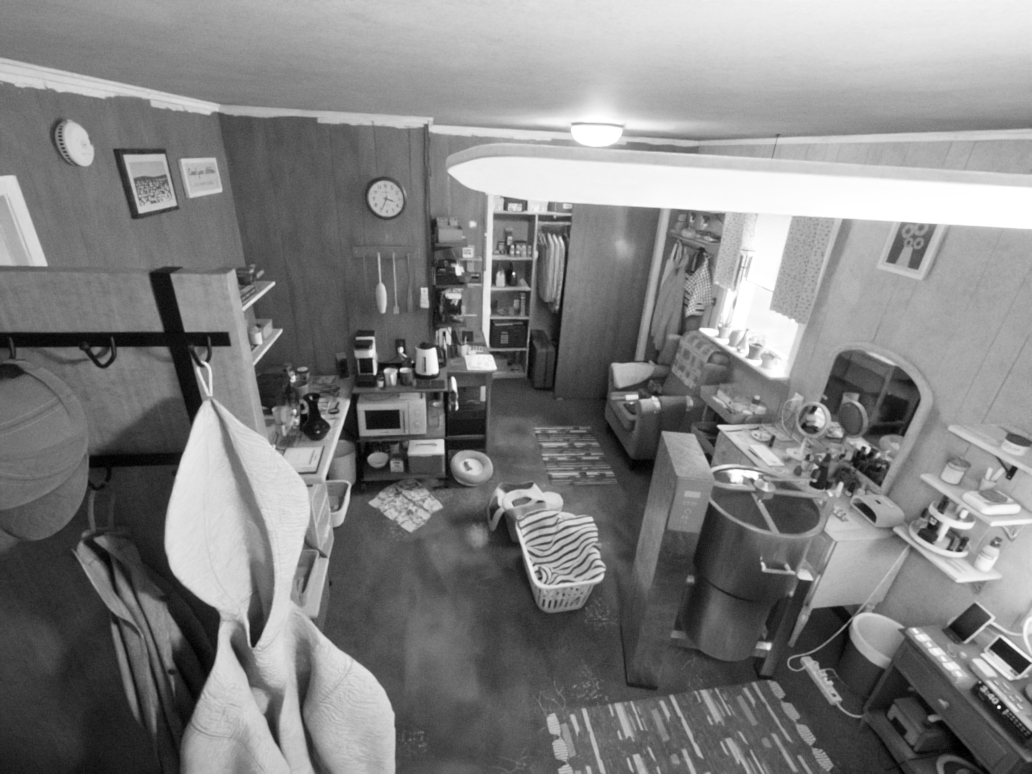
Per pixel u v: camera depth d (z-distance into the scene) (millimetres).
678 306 4176
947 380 2081
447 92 1583
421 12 675
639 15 636
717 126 2405
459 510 3304
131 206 1889
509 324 5050
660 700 2198
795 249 2802
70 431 683
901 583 2303
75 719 1038
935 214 269
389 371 3199
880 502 2253
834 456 2497
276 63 1178
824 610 2696
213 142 2628
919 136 2171
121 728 1069
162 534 866
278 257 3052
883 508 2217
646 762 1969
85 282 672
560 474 3726
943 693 1734
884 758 2028
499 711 2126
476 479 3517
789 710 2185
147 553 880
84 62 1330
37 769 1090
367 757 1096
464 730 2050
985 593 1949
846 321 2587
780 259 2899
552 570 2676
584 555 2658
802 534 1739
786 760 2000
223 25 813
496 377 5265
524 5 619
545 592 2517
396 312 3263
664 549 1890
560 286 4713
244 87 1749
